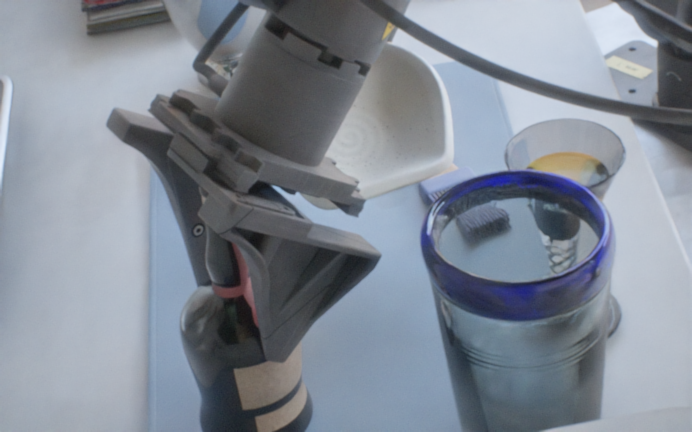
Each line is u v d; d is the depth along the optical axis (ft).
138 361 3.030
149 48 3.916
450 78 3.621
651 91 3.817
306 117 2.440
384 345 2.960
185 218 2.673
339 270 2.592
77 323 3.139
